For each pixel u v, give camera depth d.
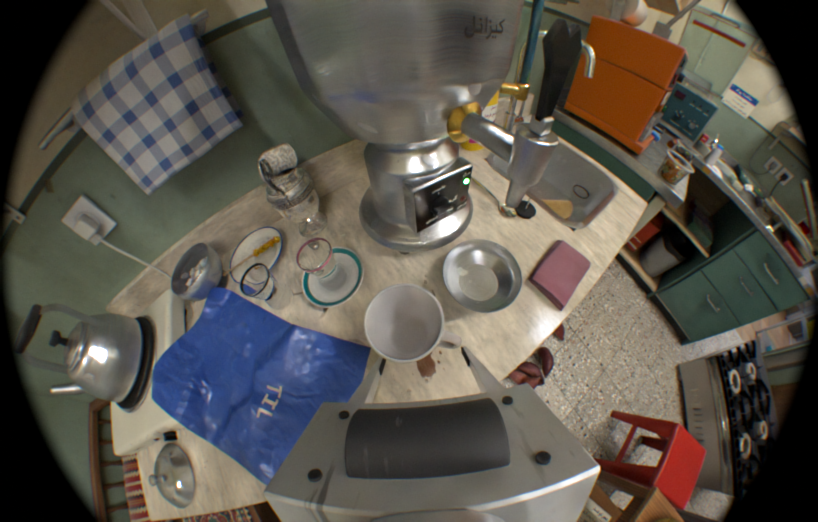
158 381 0.178
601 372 0.849
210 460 0.176
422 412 0.078
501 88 0.182
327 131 0.365
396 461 0.060
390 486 0.053
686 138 0.500
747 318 0.350
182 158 0.193
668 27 0.167
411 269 0.339
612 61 0.323
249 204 0.356
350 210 0.419
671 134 0.562
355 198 0.437
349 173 0.444
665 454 0.309
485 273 0.319
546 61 0.074
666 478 0.253
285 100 0.279
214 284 0.303
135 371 0.167
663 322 0.899
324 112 0.182
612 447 0.618
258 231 0.389
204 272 0.278
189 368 0.225
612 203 0.388
